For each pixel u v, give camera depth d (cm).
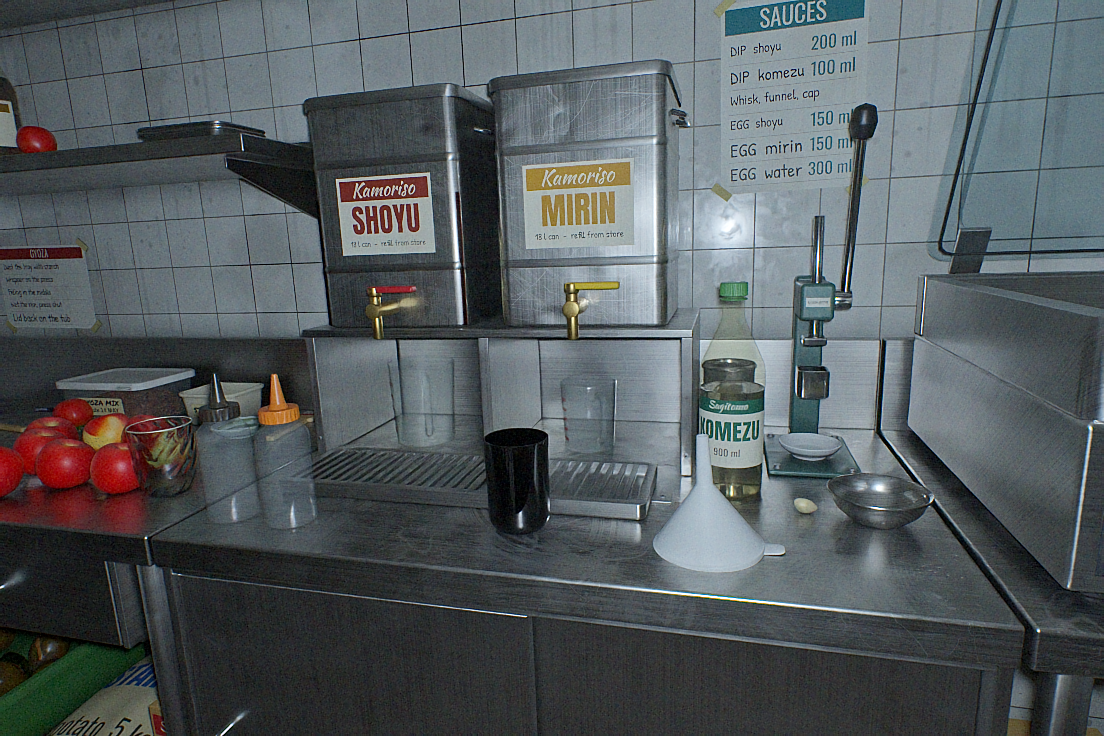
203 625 79.6
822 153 103.0
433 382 126.3
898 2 96.4
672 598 60.8
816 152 103.2
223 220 134.7
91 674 133.8
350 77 121.1
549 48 110.7
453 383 125.2
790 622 58.2
